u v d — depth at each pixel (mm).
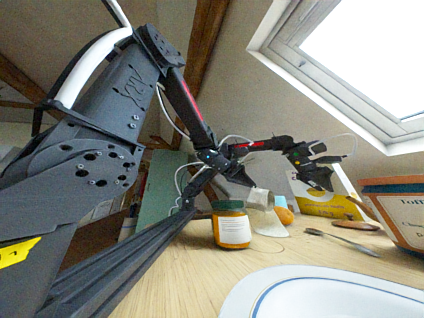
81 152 79
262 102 813
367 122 670
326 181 353
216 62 825
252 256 177
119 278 102
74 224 75
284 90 692
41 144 65
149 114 1928
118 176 86
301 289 100
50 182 57
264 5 530
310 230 287
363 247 190
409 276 131
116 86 114
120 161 89
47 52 1080
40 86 1415
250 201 281
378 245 209
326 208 457
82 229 2398
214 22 635
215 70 867
